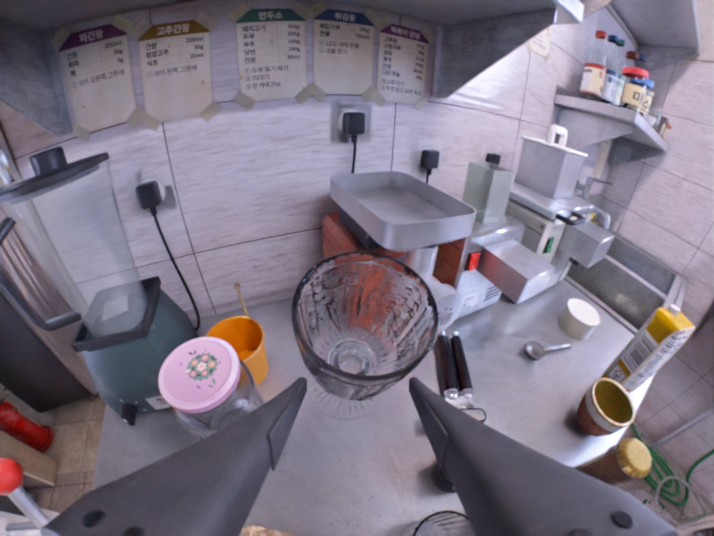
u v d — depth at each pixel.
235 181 0.404
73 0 0.122
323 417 0.356
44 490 0.555
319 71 0.353
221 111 0.332
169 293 0.454
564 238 0.474
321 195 0.484
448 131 0.508
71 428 0.834
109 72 0.222
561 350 0.444
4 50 0.105
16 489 0.083
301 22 0.296
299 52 0.324
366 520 0.237
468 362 0.438
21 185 0.127
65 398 0.882
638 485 0.656
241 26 0.268
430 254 0.310
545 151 0.463
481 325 0.512
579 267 0.903
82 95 0.218
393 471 0.290
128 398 0.281
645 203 0.811
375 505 0.253
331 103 0.394
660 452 0.740
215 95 0.315
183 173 0.358
